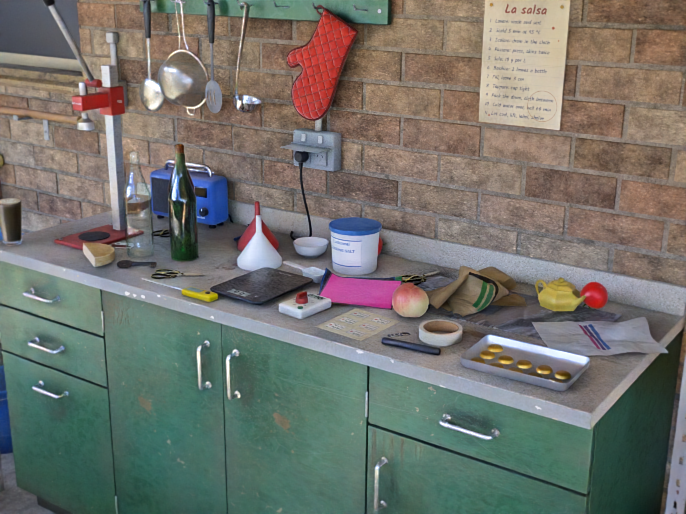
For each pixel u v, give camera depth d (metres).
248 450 2.292
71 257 2.574
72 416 2.677
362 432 2.067
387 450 2.039
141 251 2.632
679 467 1.871
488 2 2.272
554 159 2.286
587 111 2.207
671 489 1.892
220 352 2.262
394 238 2.589
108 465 2.637
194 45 2.855
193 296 2.268
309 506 2.220
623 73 2.139
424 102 2.449
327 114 2.641
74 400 2.652
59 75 3.238
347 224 2.461
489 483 1.906
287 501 2.259
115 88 2.658
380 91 2.518
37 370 2.718
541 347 1.950
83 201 3.343
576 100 2.221
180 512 2.505
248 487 2.326
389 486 2.061
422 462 1.991
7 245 2.676
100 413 2.598
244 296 2.235
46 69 3.361
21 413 2.822
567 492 1.807
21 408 2.815
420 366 1.905
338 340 2.029
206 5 2.758
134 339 2.434
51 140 3.352
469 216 2.459
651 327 2.116
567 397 1.774
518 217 2.378
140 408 2.492
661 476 2.294
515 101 2.296
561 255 2.337
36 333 2.675
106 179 3.237
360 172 2.627
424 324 2.057
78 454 2.707
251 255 2.482
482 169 2.402
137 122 3.079
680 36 2.048
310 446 2.169
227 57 2.793
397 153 2.538
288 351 2.133
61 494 2.808
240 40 2.753
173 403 2.409
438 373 1.881
